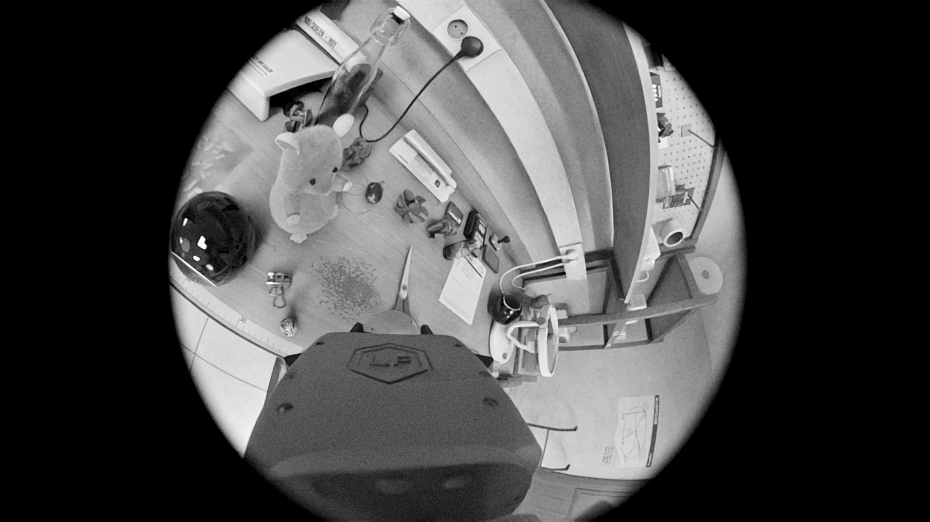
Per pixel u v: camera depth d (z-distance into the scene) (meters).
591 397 0.982
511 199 0.596
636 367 0.864
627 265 0.419
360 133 0.299
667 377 0.627
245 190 0.133
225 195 0.080
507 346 0.594
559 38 0.162
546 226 0.650
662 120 0.121
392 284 0.327
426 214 0.374
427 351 0.087
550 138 0.300
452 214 0.495
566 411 1.038
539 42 0.186
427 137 0.437
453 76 0.301
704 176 0.185
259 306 0.143
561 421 1.007
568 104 0.287
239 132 0.106
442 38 0.168
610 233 0.564
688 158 0.192
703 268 0.321
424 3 0.109
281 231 0.181
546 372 0.411
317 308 0.211
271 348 0.143
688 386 0.451
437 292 0.417
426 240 0.420
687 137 0.157
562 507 0.498
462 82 0.312
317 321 0.206
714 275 0.269
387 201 0.347
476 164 0.516
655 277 0.651
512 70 0.206
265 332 0.142
